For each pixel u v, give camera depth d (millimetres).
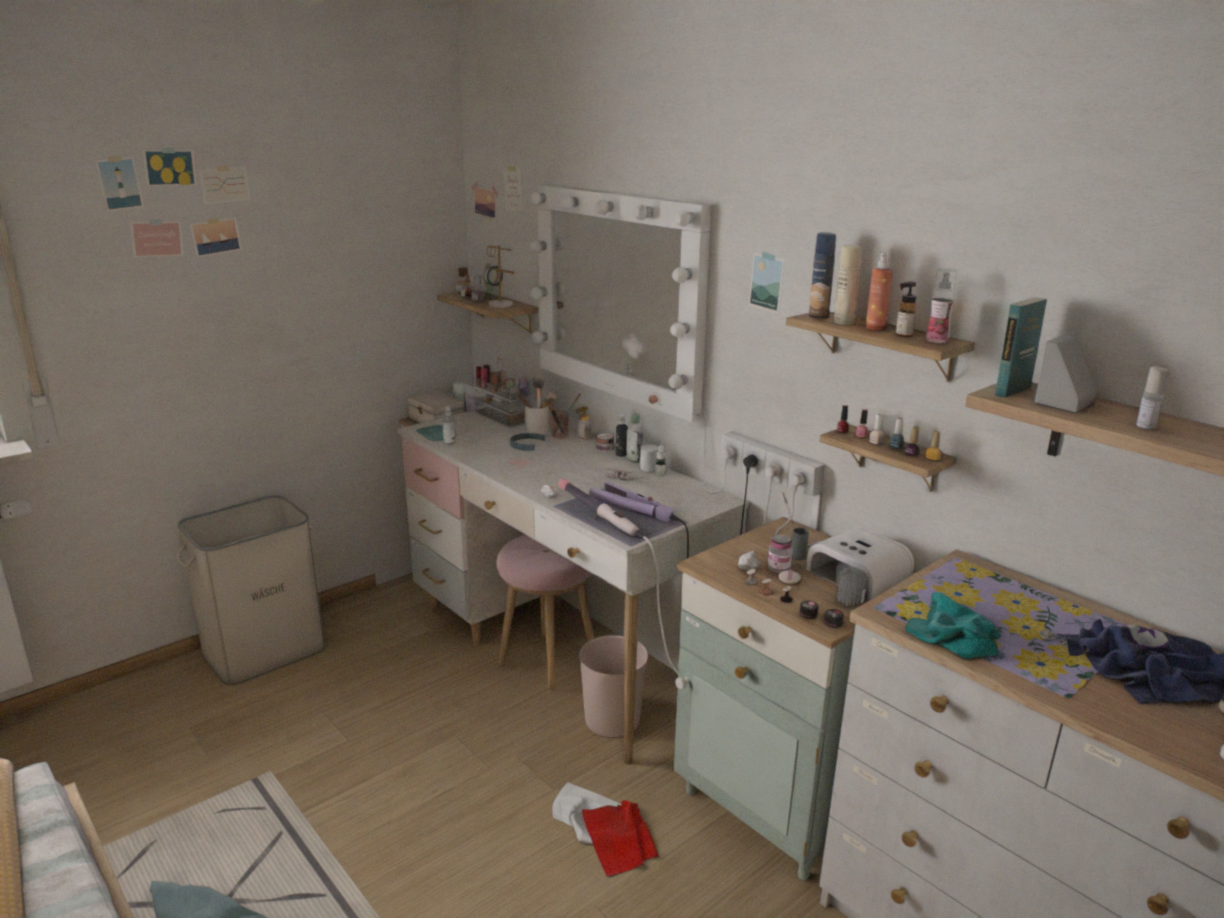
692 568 2242
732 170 2408
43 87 2419
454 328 3543
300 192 2983
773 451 2489
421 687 3008
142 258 2716
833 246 2136
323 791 2542
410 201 3260
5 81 2357
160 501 2963
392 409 3460
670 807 2506
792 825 2192
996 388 1823
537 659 3171
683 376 2661
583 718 2869
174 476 2971
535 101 2961
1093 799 1562
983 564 2067
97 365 2716
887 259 2120
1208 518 1719
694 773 2444
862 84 2059
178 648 3135
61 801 1730
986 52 1829
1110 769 1526
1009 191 1864
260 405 3102
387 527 3599
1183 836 1423
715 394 2656
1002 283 1923
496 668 3117
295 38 2828
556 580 2845
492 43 3060
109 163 2581
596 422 3122
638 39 2550
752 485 2630
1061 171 1775
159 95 2617
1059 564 1974
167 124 2655
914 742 1837
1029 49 1764
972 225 1942
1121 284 1741
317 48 2882
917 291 2081
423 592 3593
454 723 2835
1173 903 1492
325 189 3037
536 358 3304
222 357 2967
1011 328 1768
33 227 2500
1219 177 1572
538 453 2962
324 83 2931
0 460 2502
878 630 1824
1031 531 2006
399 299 3345
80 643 2915
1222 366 1640
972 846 1786
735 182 2410
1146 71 1618
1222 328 1626
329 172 3029
